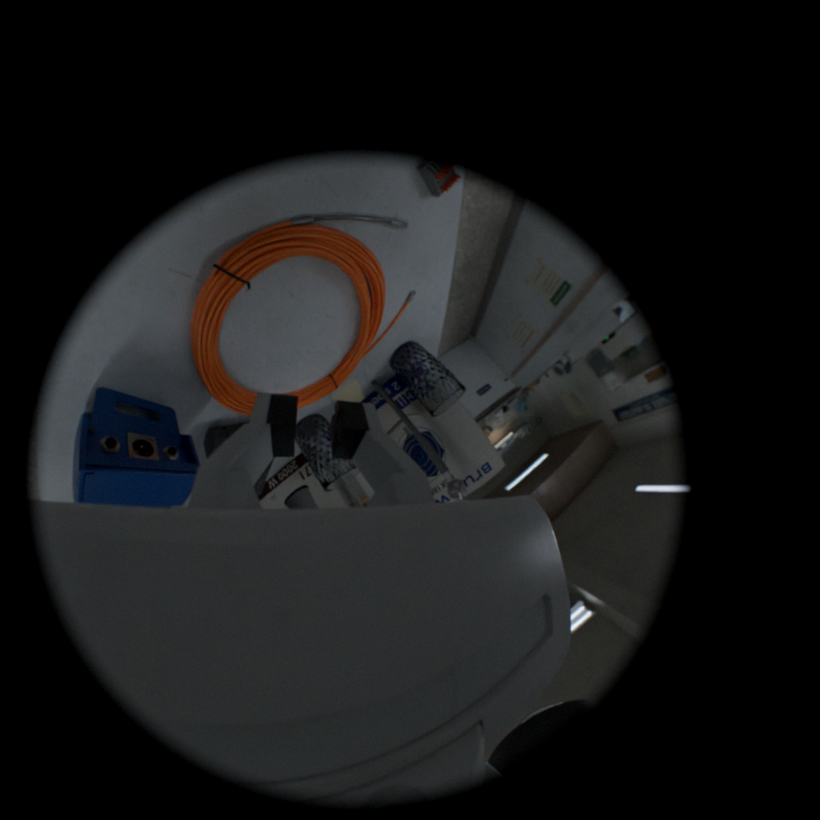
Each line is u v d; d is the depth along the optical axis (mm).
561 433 3078
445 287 206
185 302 85
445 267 169
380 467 66
